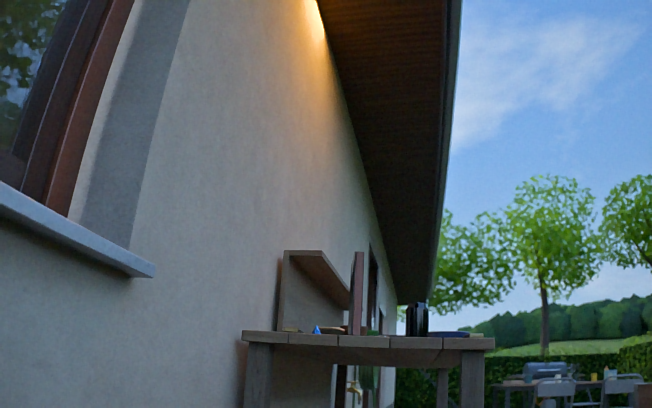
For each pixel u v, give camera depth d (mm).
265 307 1417
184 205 925
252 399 1130
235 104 1186
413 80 2733
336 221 2635
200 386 969
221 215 1106
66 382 565
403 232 5478
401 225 5246
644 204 7007
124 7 922
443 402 2288
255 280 1334
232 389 1143
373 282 5657
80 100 807
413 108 3021
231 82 1156
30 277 514
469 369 1060
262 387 1137
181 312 904
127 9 934
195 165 972
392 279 7915
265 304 1418
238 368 1189
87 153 825
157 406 793
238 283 1206
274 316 1504
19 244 498
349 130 3145
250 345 1180
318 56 2182
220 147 1098
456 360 1558
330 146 2470
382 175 4037
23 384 486
